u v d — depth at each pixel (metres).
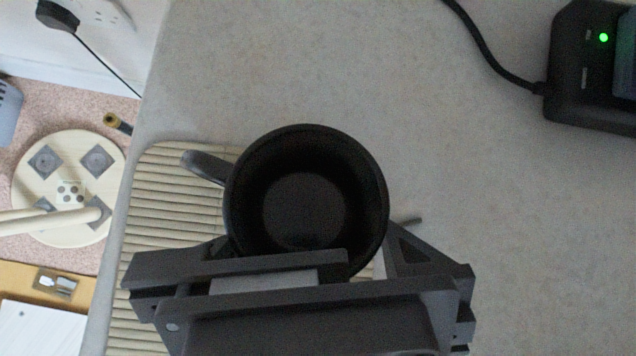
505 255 0.287
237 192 0.204
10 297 0.951
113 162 0.980
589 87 0.266
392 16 0.306
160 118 0.291
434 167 0.293
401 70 0.301
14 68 0.952
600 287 0.286
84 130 0.992
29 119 1.010
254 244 0.232
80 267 0.970
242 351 0.123
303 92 0.297
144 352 0.268
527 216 0.291
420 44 0.304
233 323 0.132
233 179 0.189
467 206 0.290
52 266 0.969
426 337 0.121
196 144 0.287
